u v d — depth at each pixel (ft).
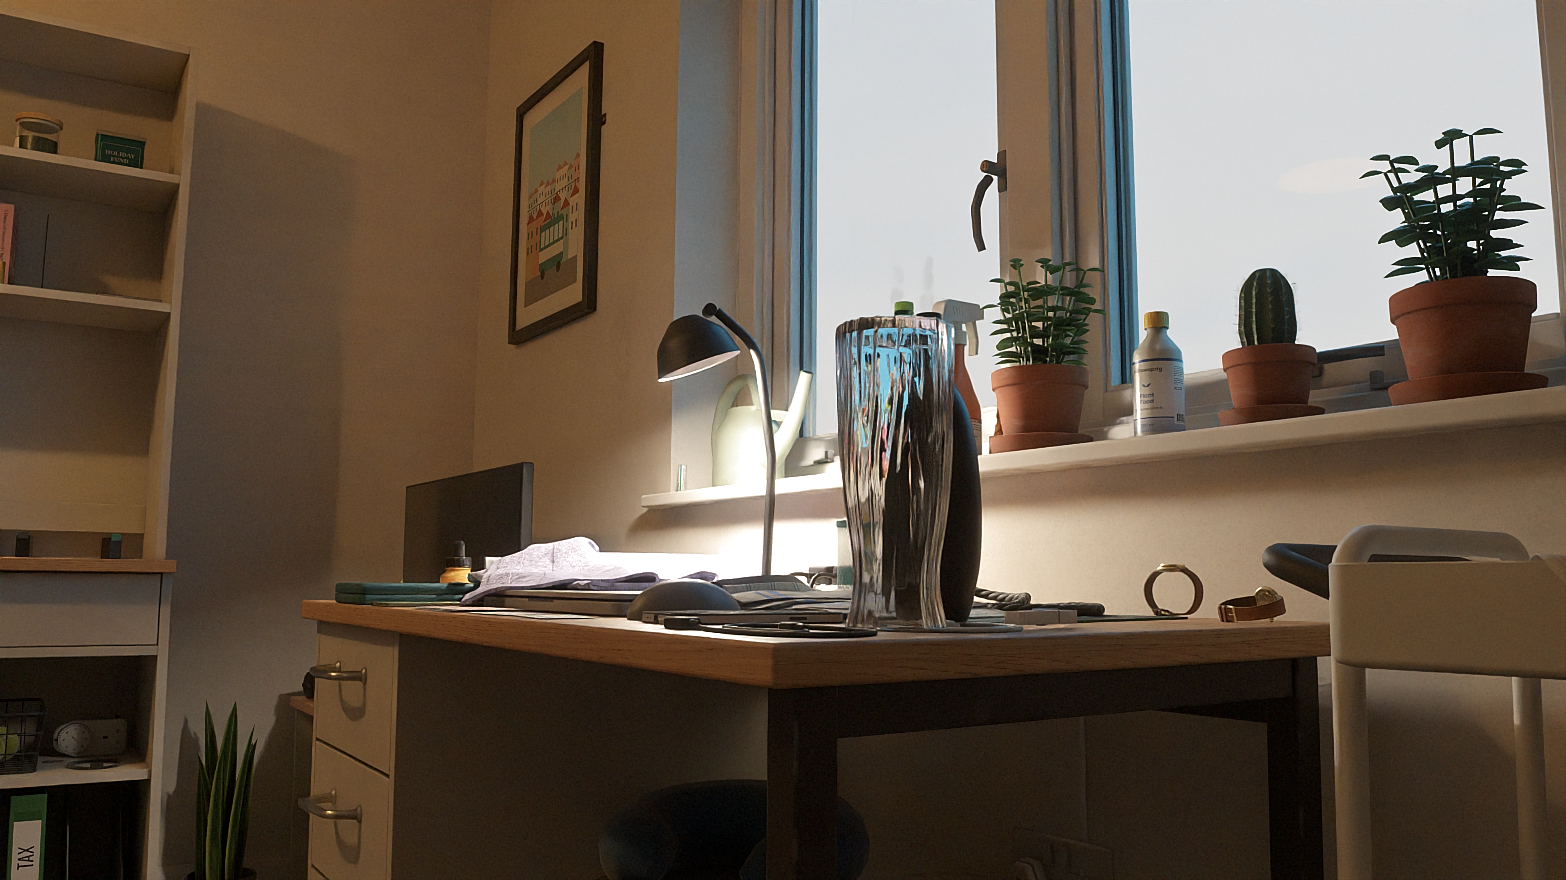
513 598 4.056
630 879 3.808
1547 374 3.403
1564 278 3.479
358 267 9.363
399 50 9.696
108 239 8.269
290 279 9.060
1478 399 2.998
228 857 7.908
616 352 7.610
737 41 7.421
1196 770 3.799
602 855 3.876
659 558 5.405
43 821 6.789
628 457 7.366
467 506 7.780
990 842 4.547
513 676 4.519
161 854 8.224
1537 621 1.759
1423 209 3.324
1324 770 3.433
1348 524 3.424
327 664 4.941
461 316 9.813
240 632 8.648
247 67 9.002
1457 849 3.100
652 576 4.209
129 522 8.165
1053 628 2.832
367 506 9.249
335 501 9.114
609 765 4.711
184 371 8.580
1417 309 3.226
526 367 8.901
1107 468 4.193
